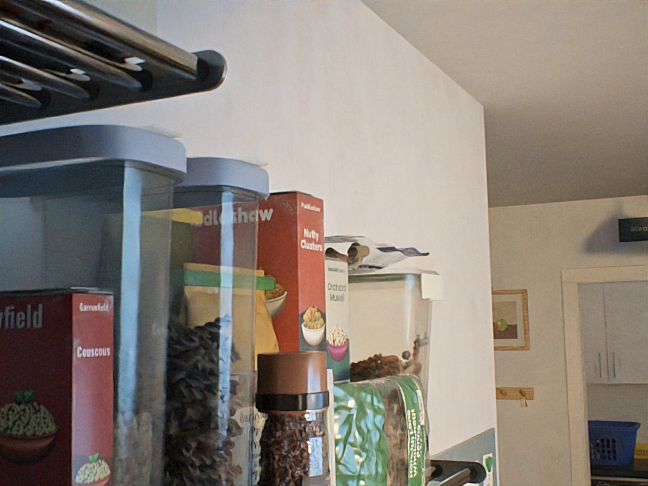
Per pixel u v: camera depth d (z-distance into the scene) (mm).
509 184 3543
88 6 424
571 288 4040
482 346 2086
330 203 1325
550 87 2078
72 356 398
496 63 1874
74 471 394
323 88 1328
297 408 626
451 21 1606
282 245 813
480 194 2161
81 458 399
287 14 1230
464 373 1931
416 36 1685
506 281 4192
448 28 1644
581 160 3044
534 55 1824
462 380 1913
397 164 1614
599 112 2341
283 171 1188
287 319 804
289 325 802
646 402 5815
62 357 400
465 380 1935
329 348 869
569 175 3355
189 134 981
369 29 1525
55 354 402
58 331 403
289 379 629
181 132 967
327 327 867
